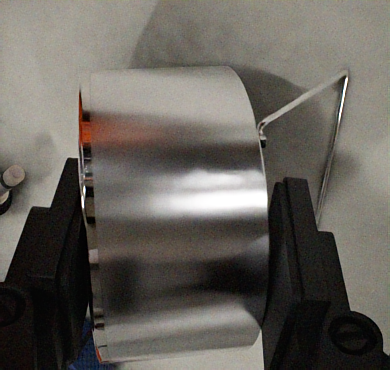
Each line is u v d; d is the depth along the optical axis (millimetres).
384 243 191
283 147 185
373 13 150
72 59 195
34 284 102
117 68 191
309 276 108
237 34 169
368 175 179
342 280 119
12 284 102
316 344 102
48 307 105
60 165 226
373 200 183
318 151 181
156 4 173
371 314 211
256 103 179
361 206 186
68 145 218
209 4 167
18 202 248
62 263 106
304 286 106
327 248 126
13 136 227
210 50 175
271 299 126
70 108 208
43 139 221
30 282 102
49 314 104
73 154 220
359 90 165
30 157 230
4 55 205
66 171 126
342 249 199
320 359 95
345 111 170
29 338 93
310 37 161
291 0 157
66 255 108
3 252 274
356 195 185
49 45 195
